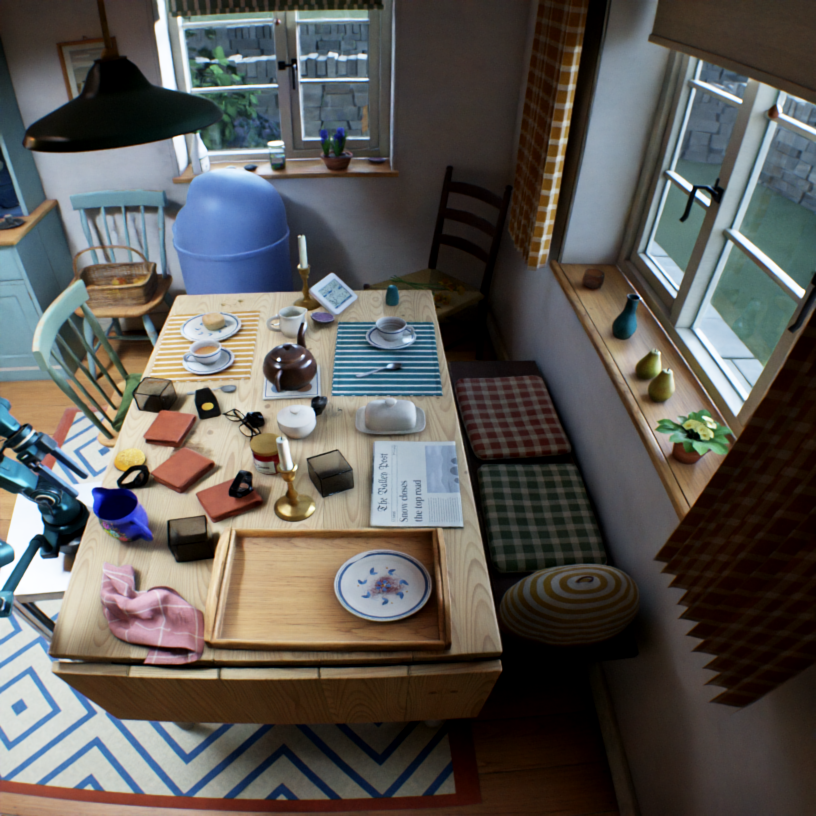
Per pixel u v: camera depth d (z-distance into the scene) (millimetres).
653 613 1409
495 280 3103
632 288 1962
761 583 831
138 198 2582
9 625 1847
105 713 1643
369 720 1374
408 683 1165
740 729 998
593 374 1810
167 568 1259
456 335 3226
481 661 1147
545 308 2270
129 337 2907
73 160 2478
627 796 1418
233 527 1352
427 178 2690
